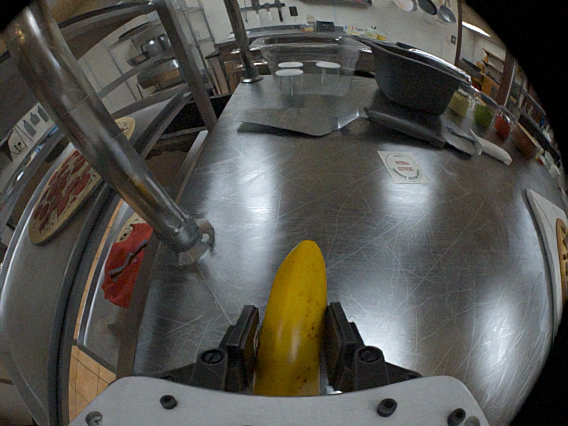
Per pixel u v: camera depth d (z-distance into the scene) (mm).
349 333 72
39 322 159
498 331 62
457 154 160
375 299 121
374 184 165
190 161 406
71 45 109
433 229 130
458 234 120
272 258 153
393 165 170
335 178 176
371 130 203
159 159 696
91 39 146
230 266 157
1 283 229
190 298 150
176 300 152
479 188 130
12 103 102
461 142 156
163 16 175
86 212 229
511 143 136
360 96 251
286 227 163
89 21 76
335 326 81
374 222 148
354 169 177
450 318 94
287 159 200
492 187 123
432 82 147
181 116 753
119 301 506
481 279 94
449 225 127
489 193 122
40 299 177
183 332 138
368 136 198
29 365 127
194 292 152
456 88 126
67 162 352
